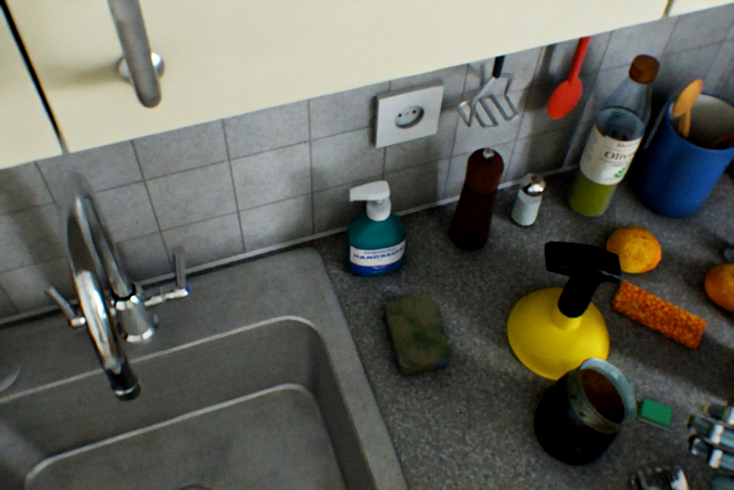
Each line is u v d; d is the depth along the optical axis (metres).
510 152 1.098
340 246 1.085
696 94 0.930
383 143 0.967
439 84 0.921
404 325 0.980
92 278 0.643
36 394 0.950
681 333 1.010
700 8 0.467
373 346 0.997
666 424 0.936
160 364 0.995
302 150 0.939
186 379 1.043
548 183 1.167
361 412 0.942
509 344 1.007
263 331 1.022
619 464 0.920
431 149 1.028
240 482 1.058
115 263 0.868
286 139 0.914
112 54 0.346
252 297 1.029
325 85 0.408
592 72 1.018
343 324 1.009
